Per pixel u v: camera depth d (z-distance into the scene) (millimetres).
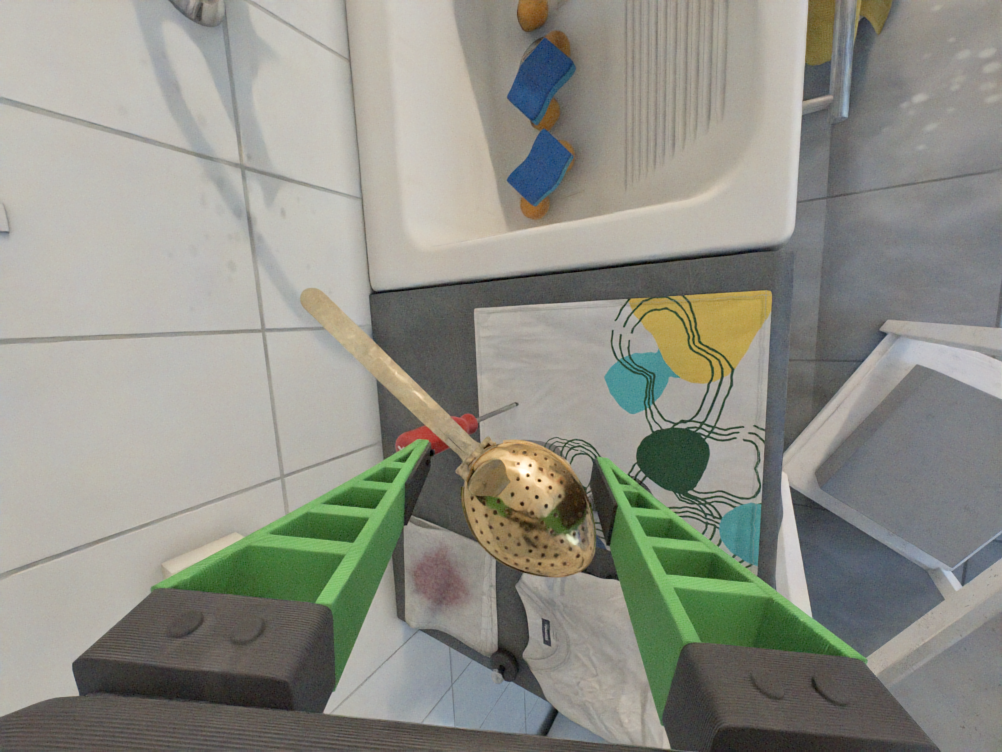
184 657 54
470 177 684
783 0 313
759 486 370
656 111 489
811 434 946
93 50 369
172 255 425
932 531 767
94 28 369
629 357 419
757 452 367
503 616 575
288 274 530
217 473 469
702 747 56
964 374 783
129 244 396
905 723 54
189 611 60
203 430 455
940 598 960
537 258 464
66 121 357
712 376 378
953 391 725
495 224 749
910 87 869
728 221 354
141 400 408
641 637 81
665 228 384
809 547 1093
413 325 593
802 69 316
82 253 368
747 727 52
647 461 425
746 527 381
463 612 612
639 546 87
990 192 828
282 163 518
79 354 369
